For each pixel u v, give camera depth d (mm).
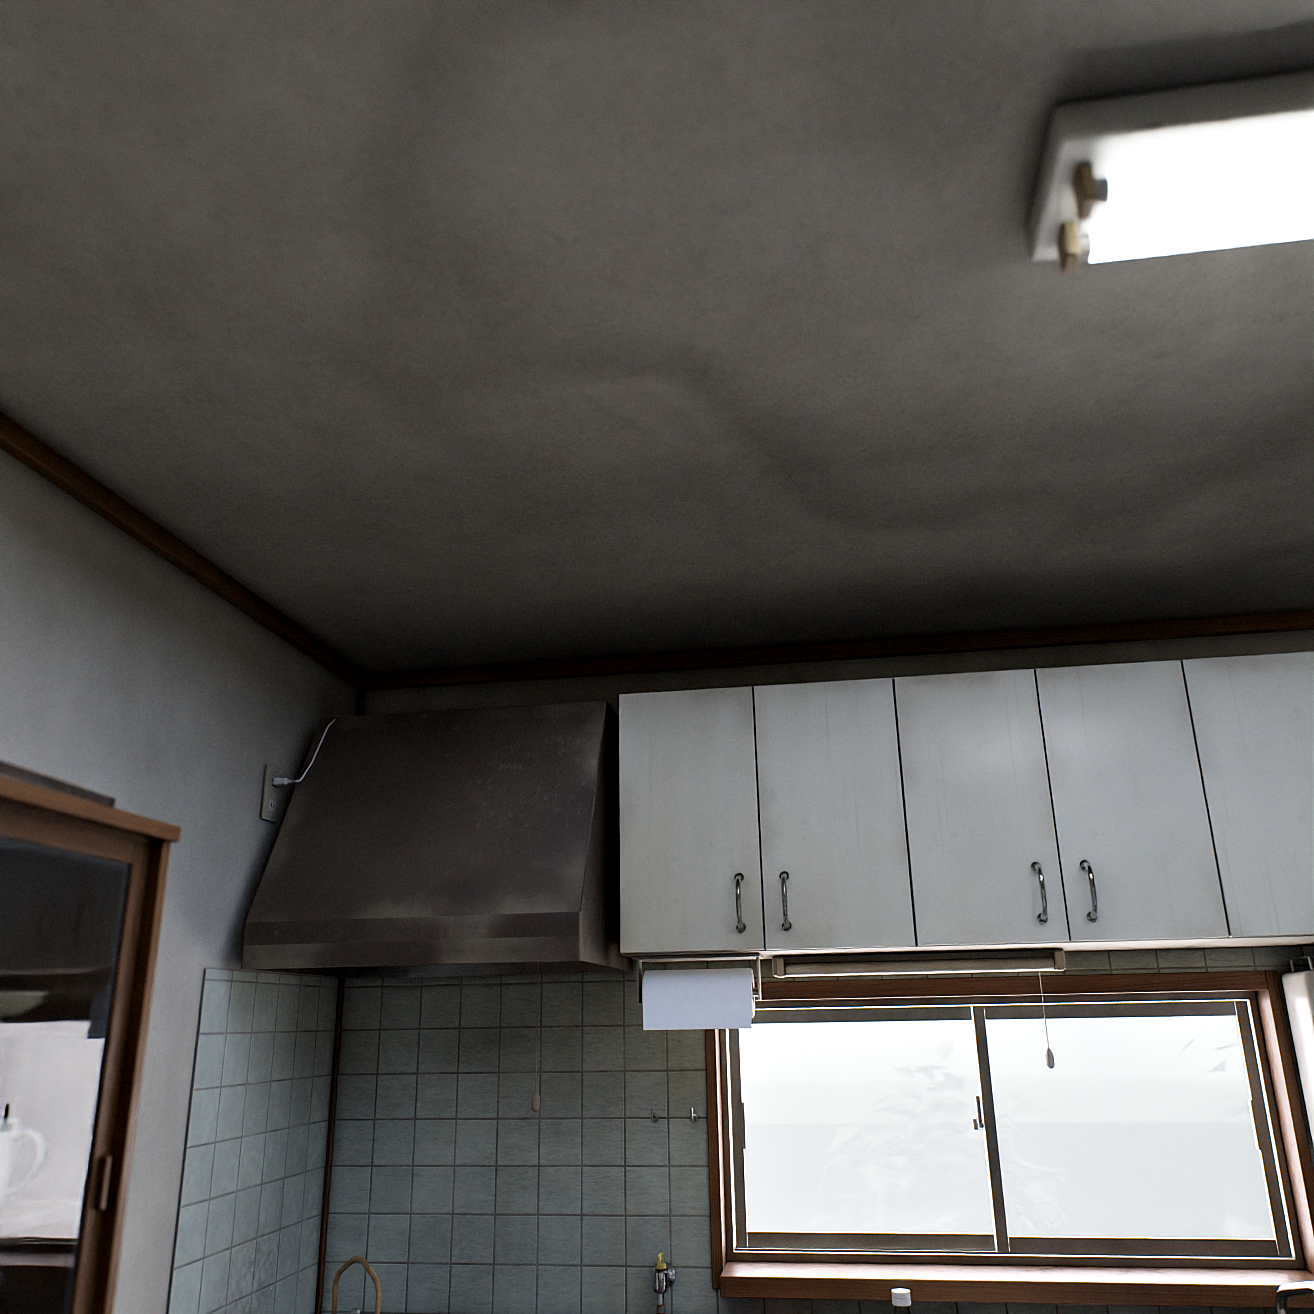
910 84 1209
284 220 1396
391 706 3181
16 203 1359
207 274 1493
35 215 1380
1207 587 2657
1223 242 1318
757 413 1859
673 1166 2675
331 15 1114
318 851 2513
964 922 2372
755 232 1432
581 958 2269
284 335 1627
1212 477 2110
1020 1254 2583
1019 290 1556
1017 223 1424
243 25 1123
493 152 1293
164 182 1330
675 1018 2464
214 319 1588
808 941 2411
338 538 2307
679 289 1541
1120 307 1597
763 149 1295
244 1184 2420
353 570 2470
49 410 1813
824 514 2237
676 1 1105
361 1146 2806
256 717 2616
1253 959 2614
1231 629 2839
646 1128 2712
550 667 3108
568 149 1290
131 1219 2045
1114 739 2441
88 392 1764
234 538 2298
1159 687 2461
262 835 2607
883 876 2428
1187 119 1199
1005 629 2922
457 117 1242
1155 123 1204
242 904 2499
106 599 2093
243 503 2146
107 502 2069
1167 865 2342
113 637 2106
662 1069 2749
